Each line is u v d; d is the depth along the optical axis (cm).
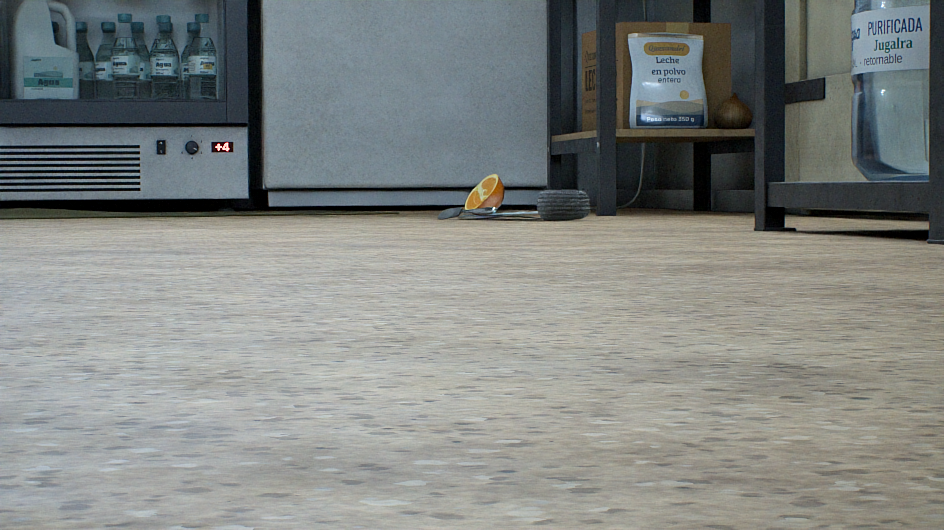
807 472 39.4
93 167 445.5
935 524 33.4
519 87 448.6
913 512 34.6
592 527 33.3
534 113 449.4
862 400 52.4
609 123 359.2
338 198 447.5
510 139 448.7
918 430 46.0
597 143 360.3
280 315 88.4
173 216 378.8
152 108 443.7
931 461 40.9
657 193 461.4
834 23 330.2
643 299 98.9
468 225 283.2
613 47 358.8
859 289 106.9
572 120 528.2
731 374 59.8
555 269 134.5
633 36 369.2
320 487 37.9
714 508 35.1
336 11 441.3
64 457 42.3
